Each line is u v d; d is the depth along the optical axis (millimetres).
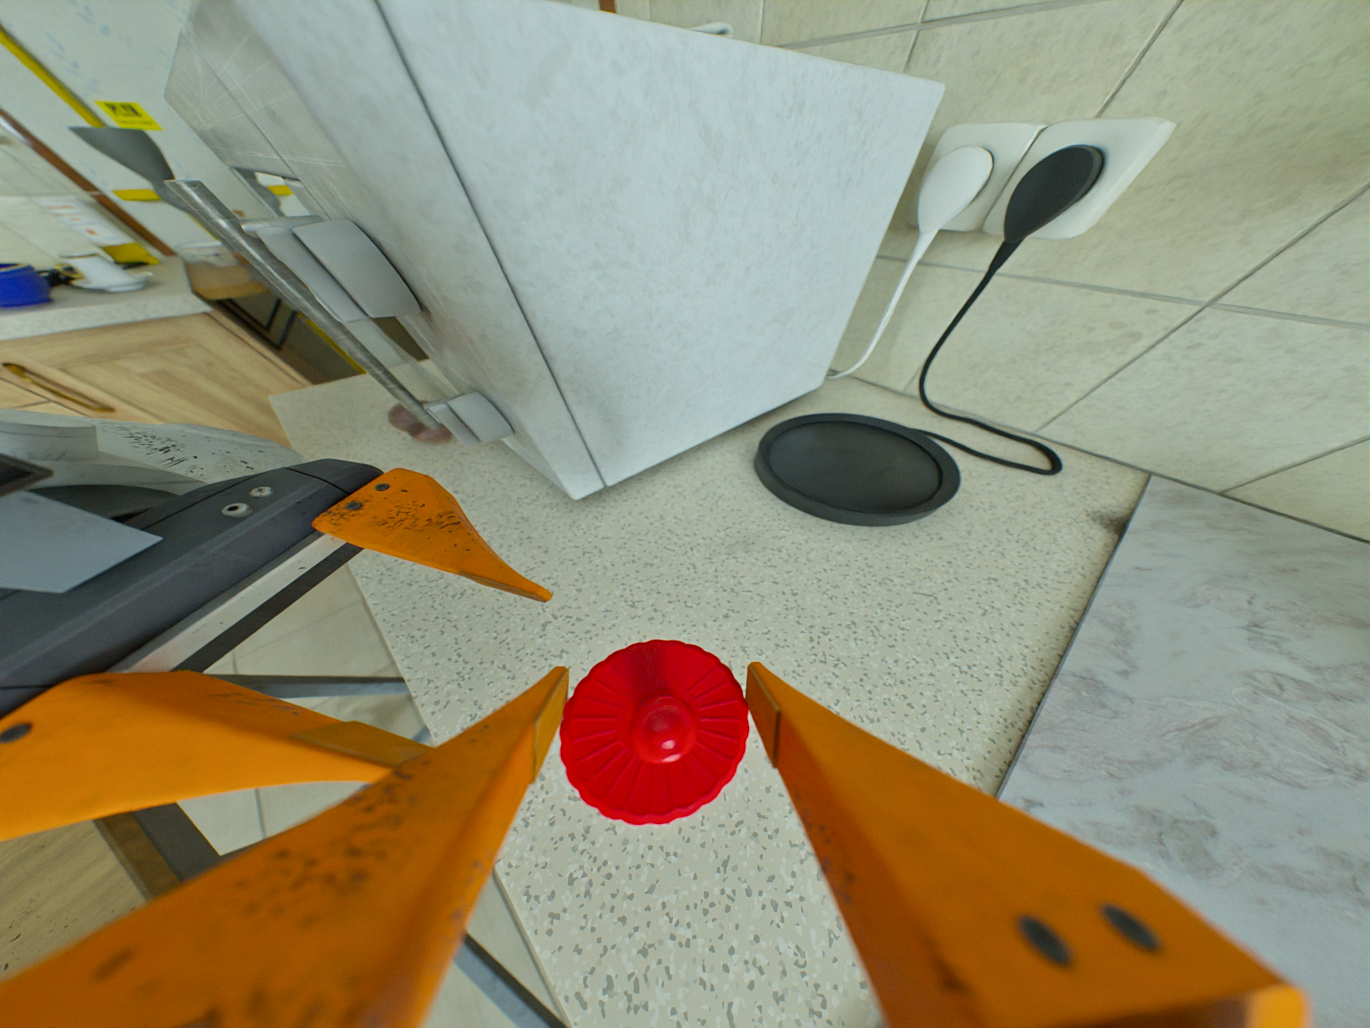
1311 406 240
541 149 117
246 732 81
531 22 97
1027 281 290
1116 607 222
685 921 133
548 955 127
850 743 74
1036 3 207
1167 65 195
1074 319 287
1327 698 185
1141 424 303
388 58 88
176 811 231
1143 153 199
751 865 143
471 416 207
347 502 121
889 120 197
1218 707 182
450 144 105
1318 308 214
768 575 242
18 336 635
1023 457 338
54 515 82
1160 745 170
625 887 139
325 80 85
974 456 338
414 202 108
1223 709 181
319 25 80
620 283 167
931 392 404
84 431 107
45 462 101
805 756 73
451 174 109
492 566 117
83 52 735
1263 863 142
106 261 702
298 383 946
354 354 215
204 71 128
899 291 314
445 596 230
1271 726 176
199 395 850
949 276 321
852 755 70
